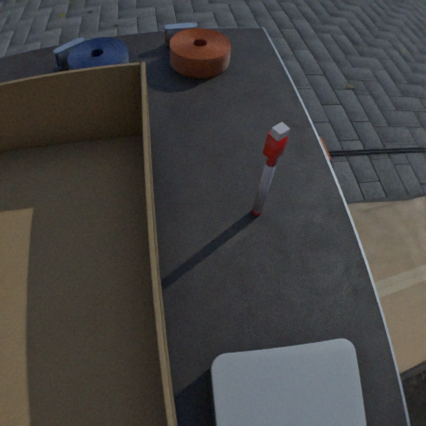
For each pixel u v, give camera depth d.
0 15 2.054
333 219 0.427
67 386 0.315
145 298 0.366
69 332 0.342
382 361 0.344
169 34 0.556
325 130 1.582
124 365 0.331
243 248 0.403
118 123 0.445
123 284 0.371
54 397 0.307
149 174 0.304
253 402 0.288
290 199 0.438
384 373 0.338
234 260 0.396
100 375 0.324
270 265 0.395
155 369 0.331
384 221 1.165
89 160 0.446
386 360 0.345
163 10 2.032
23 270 0.370
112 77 0.384
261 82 0.540
